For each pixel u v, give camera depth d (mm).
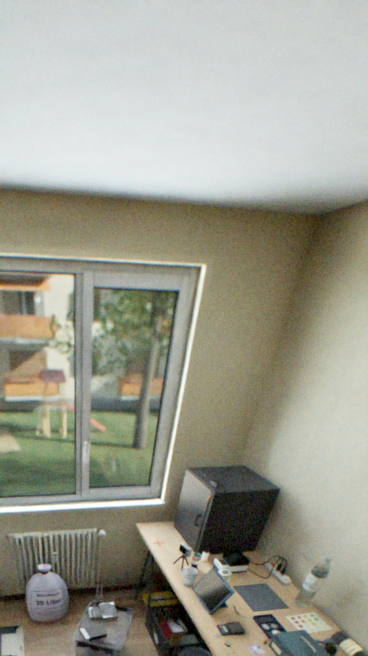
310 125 966
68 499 2701
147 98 868
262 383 2281
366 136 1014
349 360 1699
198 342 2062
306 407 1981
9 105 916
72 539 2720
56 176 1382
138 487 2714
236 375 2221
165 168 1276
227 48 700
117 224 1672
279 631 1833
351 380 1700
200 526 2279
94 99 879
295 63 735
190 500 2378
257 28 649
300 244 1838
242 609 1969
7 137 1085
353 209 1601
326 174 1285
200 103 882
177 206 1666
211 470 2359
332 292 1748
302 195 1509
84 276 1828
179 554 2409
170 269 1883
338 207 1653
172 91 838
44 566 2701
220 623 1874
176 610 3127
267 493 2141
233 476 2280
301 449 2049
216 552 2401
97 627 2322
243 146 1096
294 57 718
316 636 1815
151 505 2734
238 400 2329
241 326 2044
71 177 1388
